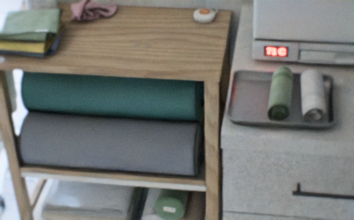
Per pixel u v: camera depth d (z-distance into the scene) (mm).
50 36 1838
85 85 1974
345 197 1563
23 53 1857
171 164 1953
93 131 1979
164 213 2105
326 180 1591
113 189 2194
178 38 1911
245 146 1545
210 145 1899
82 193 2204
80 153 1983
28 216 2158
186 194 2133
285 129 1542
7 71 2110
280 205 1653
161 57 1836
